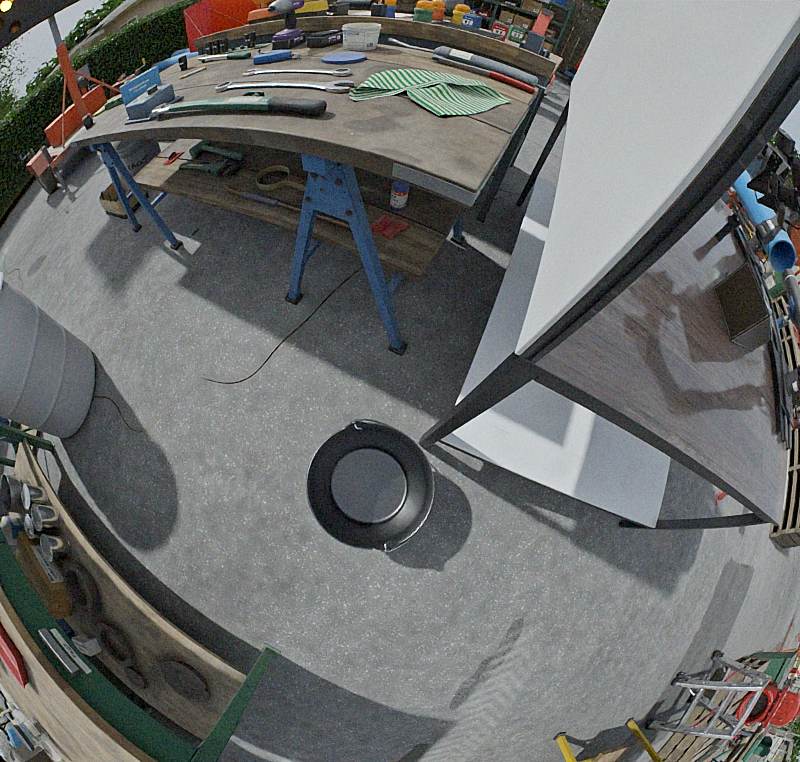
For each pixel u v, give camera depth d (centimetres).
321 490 90.5
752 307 34.6
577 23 187.1
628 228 15.7
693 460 33.1
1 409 39.5
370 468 104.2
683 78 7.2
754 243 56.8
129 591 57.5
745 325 37.2
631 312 38.2
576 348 34.8
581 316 24.0
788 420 39.9
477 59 56.9
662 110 11.2
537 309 31.3
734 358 41.0
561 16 188.1
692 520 68.6
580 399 37.2
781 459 36.9
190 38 74.0
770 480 34.3
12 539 35.1
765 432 37.6
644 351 36.5
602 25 35.9
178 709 42.3
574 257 25.2
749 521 43.3
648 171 13.7
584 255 22.7
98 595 52.5
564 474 87.9
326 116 43.8
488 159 43.5
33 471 58.4
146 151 116.8
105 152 60.3
